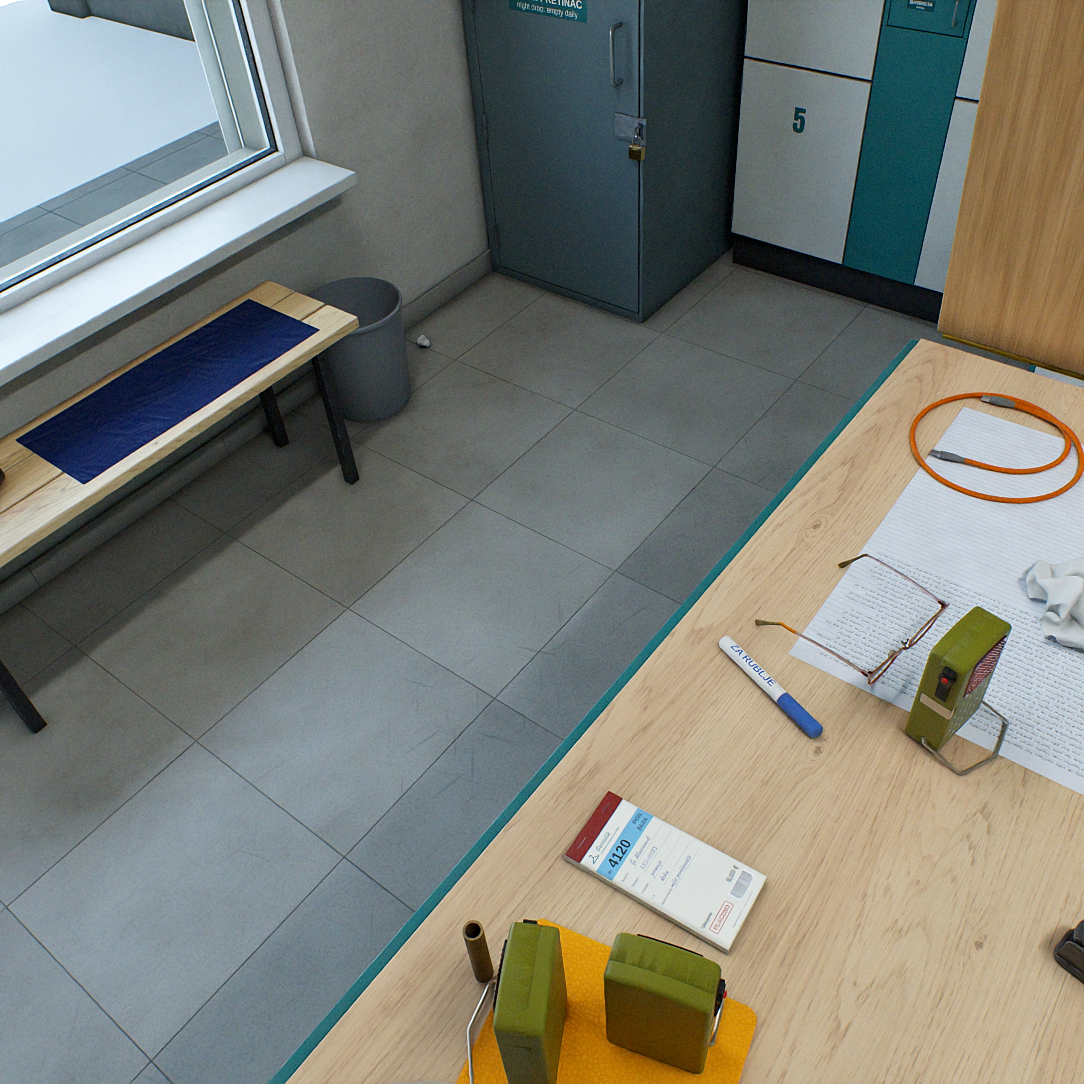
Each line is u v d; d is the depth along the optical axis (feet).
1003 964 2.593
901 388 4.306
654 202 9.426
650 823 2.910
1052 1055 2.434
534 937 2.283
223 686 7.265
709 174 10.052
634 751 3.123
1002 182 3.872
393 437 9.168
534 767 6.602
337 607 7.732
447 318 10.517
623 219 9.518
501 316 10.471
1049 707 3.128
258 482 8.853
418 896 6.026
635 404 9.259
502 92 9.511
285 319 7.946
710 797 2.992
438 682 7.152
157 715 7.122
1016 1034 2.473
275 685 7.237
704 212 10.289
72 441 7.013
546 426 9.123
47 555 8.050
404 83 9.083
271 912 6.021
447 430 9.184
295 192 8.207
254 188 8.314
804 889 2.771
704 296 10.466
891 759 3.039
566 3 8.500
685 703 3.236
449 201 10.185
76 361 7.606
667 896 2.752
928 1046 2.468
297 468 8.952
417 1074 2.506
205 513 8.612
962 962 2.604
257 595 7.882
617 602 7.566
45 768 6.870
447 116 9.681
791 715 3.141
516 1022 2.159
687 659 3.361
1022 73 3.535
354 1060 2.540
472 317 10.497
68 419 7.201
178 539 8.404
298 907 6.031
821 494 3.878
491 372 9.777
